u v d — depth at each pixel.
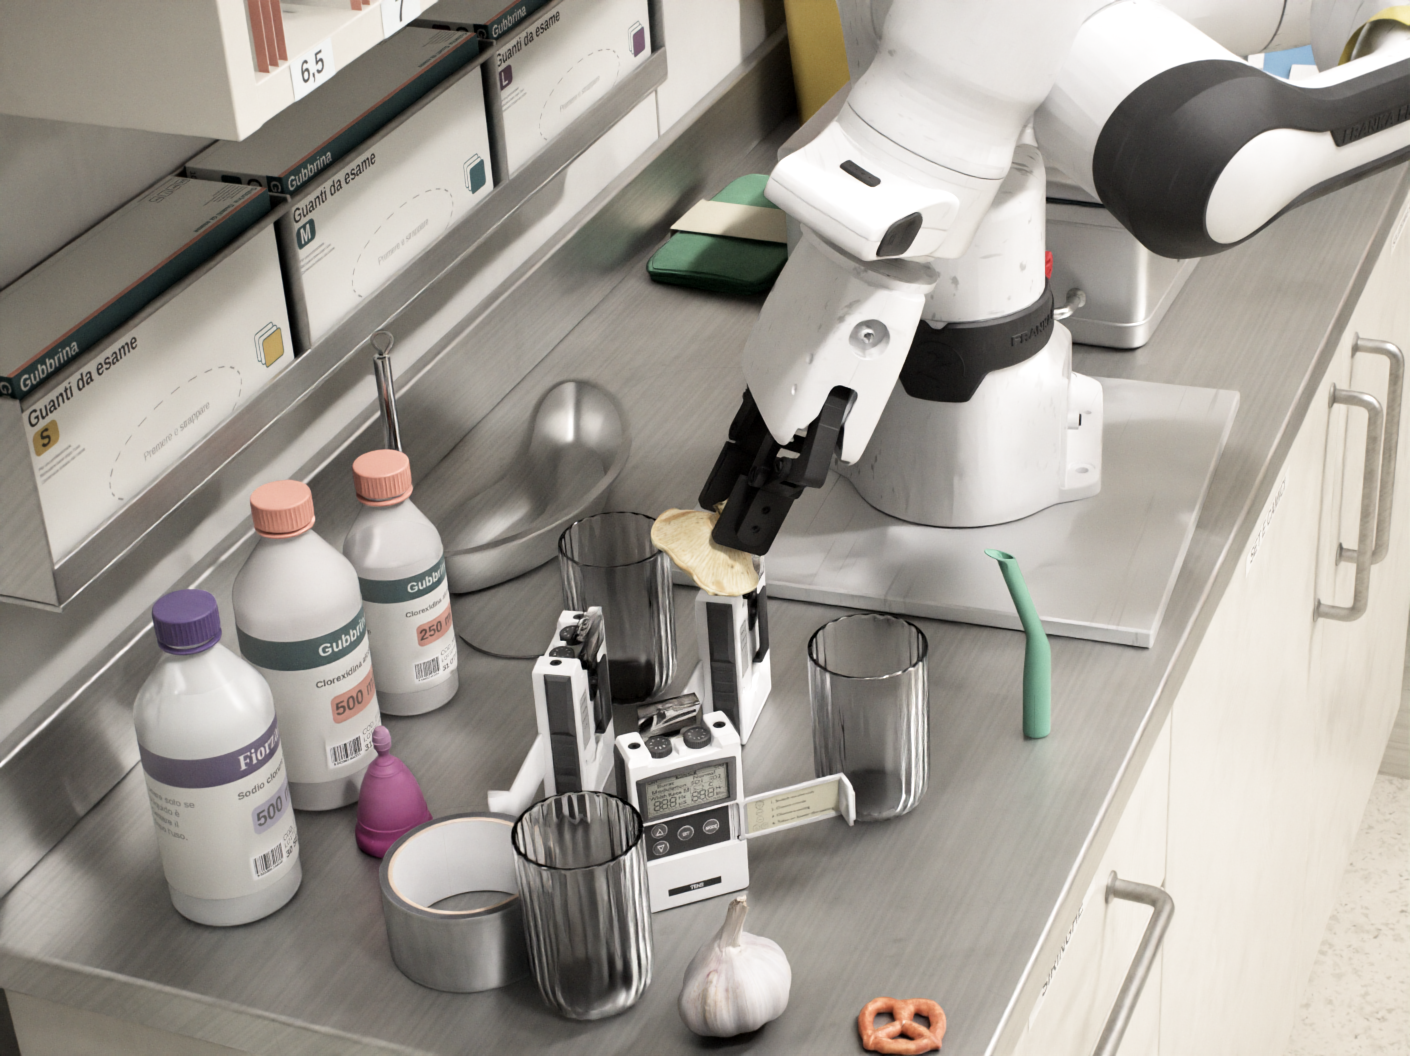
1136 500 1.709
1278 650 2.007
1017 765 1.486
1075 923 1.471
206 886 1.380
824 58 2.260
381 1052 1.314
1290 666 2.077
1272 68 2.384
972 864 1.410
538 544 1.677
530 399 1.905
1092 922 1.516
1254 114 1.237
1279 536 1.928
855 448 1.325
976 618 1.610
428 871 1.394
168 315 1.389
